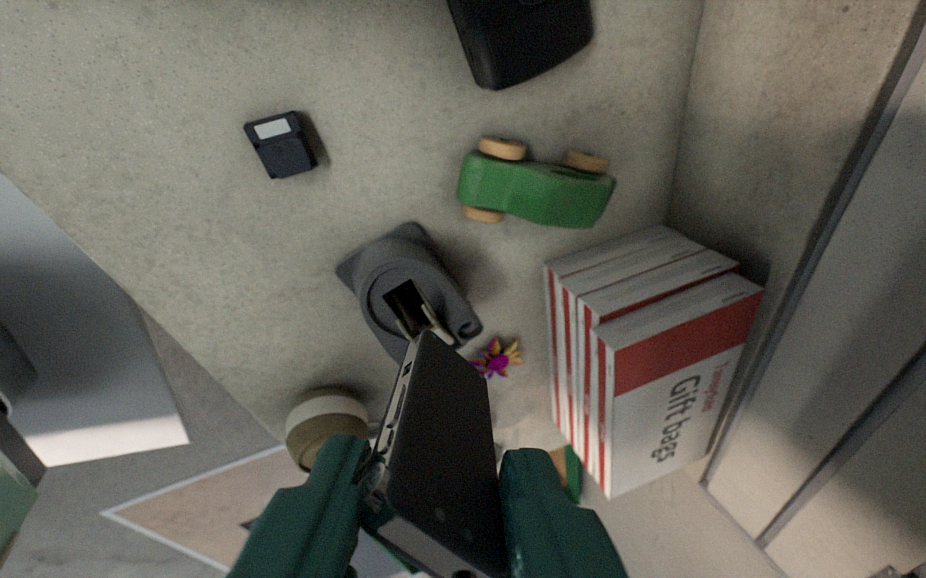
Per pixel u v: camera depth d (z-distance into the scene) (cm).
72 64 20.2
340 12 22.0
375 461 9.2
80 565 175.4
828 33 22.0
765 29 24.7
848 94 22.1
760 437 38.4
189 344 31.3
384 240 30.0
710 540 59.4
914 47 20.0
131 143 22.7
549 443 59.1
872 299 24.8
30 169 22.1
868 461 29.3
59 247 32.1
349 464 8.9
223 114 23.1
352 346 36.5
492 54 22.4
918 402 24.8
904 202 21.7
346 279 31.2
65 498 149.9
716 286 30.7
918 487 26.8
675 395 35.3
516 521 7.8
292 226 28.2
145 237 25.8
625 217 37.1
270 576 5.9
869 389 27.2
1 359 33.7
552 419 55.1
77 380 39.5
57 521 155.6
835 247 25.6
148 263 26.8
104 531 167.1
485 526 9.1
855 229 24.2
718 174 31.4
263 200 26.6
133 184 23.9
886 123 22.0
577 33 23.1
